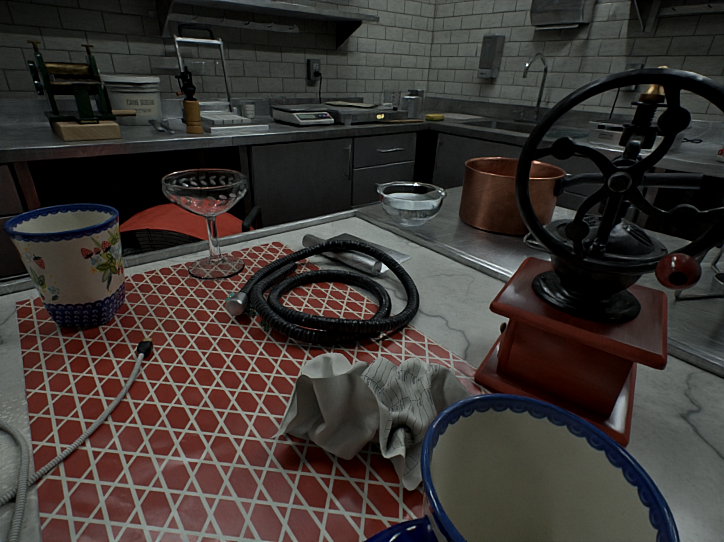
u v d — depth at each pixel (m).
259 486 0.293
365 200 2.223
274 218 1.906
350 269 0.615
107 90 1.714
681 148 1.712
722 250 0.616
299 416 0.306
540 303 0.358
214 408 0.357
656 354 0.301
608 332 0.323
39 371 0.392
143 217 1.223
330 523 0.271
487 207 0.728
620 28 2.057
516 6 2.417
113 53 1.829
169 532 0.263
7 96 1.669
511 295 0.368
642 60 2.020
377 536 0.170
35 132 1.508
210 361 0.413
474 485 0.232
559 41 2.283
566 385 0.362
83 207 0.471
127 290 0.534
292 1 2.225
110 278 0.447
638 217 1.651
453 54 2.818
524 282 0.392
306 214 2.011
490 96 2.681
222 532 0.264
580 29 2.191
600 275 0.327
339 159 2.015
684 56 1.899
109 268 0.442
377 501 0.286
